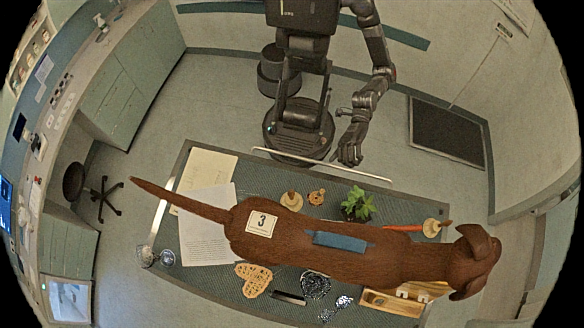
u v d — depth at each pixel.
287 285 0.780
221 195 0.903
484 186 1.744
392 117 2.015
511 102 1.418
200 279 0.785
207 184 0.921
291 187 0.913
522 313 0.886
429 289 0.613
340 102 2.073
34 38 0.533
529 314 0.674
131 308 1.406
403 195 0.894
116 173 1.862
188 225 0.859
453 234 1.607
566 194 1.370
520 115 1.268
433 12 1.204
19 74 0.488
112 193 1.789
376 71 0.910
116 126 1.617
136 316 1.382
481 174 1.791
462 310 1.326
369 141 1.928
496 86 1.455
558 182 0.626
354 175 1.823
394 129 1.969
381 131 1.962
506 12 0.724
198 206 0.480
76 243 1.236
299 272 0.797
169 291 1.497
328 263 0.443
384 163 1.855
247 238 0.461
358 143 0.669
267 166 0.946
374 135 1.949
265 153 1.903
